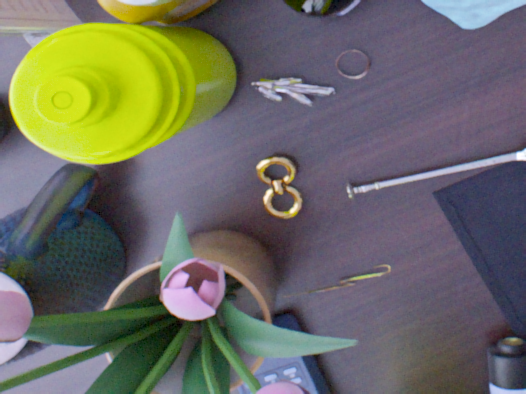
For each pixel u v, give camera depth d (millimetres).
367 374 555
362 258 559
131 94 383
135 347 453
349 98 564
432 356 555
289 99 564
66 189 499
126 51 384
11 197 561
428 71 565
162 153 563
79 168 517
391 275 558
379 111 564
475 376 554
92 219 547
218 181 562
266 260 530
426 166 562
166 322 466
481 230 558
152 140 397
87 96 358
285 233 560
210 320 466
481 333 556
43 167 562
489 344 555
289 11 567
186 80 426
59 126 383
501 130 563
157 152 563
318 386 537
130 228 560
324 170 562
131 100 383
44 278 465
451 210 559
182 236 417
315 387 533
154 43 400
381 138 563
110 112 378
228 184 561
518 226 558
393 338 556
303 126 563
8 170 562
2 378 555
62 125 371
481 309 557
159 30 447
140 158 562
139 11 451
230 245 510
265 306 458
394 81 565
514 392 525
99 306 526
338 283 558
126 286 460
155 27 457
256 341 419
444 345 555
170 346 428
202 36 522
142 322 450
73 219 524
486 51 565
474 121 563
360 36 566
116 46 384
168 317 470
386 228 560
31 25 475
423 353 555
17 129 564
